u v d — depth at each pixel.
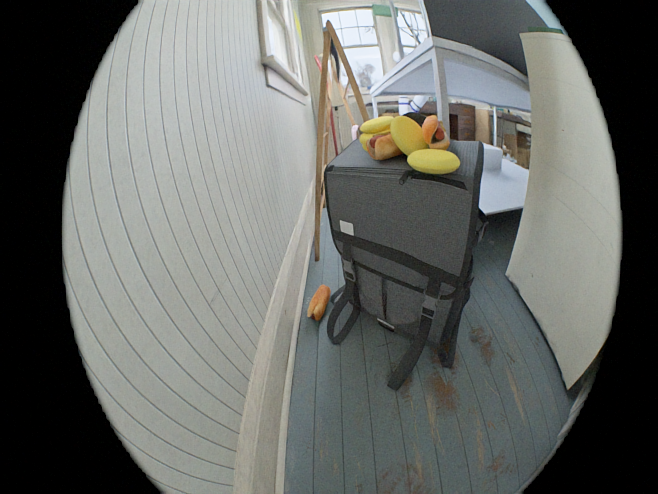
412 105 1.657
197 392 0.168
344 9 1.576
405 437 0.300
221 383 0.234
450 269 0.322
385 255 0.419
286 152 0.891
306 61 1.864
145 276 0.132
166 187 0.185
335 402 0.422
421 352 0.458
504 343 0.387
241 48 0.381
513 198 0.683
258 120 0.559
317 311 0.661
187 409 0.129
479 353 0.410
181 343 0.174
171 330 0.161
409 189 0.320
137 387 0.057
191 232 0.246
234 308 0.346
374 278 0.502
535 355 0.273
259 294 0.474
